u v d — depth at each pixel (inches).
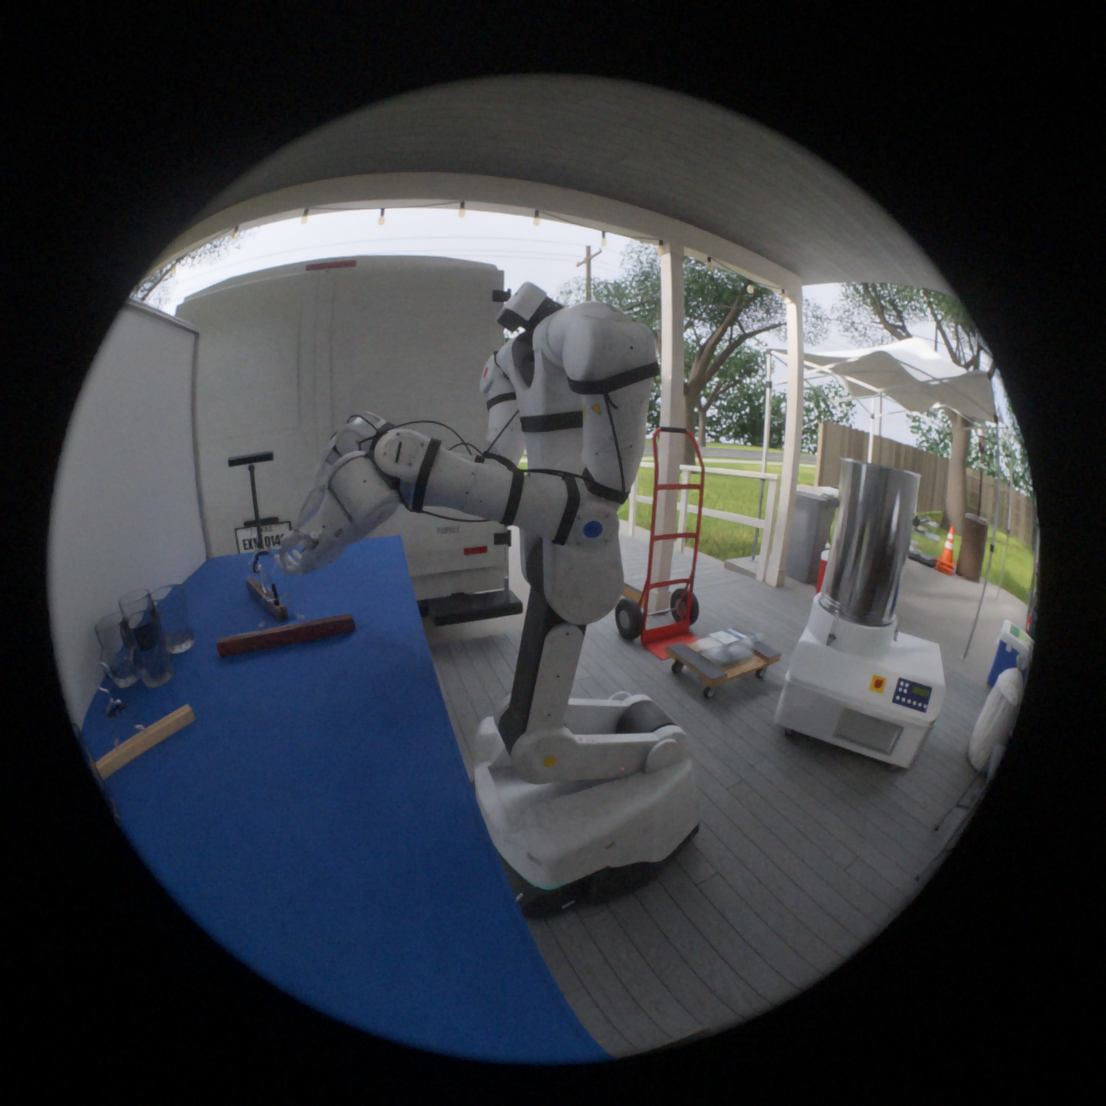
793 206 56.15
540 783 37.01
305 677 26.11
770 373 133.48
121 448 25.67
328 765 18.79
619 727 46.03
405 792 17.76
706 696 75.44
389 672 27.50
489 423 36.62
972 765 40.81
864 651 54.53
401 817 16.31
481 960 10.15
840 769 53.91
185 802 13.78
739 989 23.49
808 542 129.82
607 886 36.32
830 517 126.87
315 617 34.92
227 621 33.04
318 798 16.60
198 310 56.02
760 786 53.94
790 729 63.12
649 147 47.83
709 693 75.38
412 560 92.12
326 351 71.47
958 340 189.06
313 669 27.13
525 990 8.99
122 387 23.20
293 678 25.85
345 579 43.98
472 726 69.64
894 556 50.06
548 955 32.10
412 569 92.85
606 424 22.53
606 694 78.86
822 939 26.16
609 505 25.31
